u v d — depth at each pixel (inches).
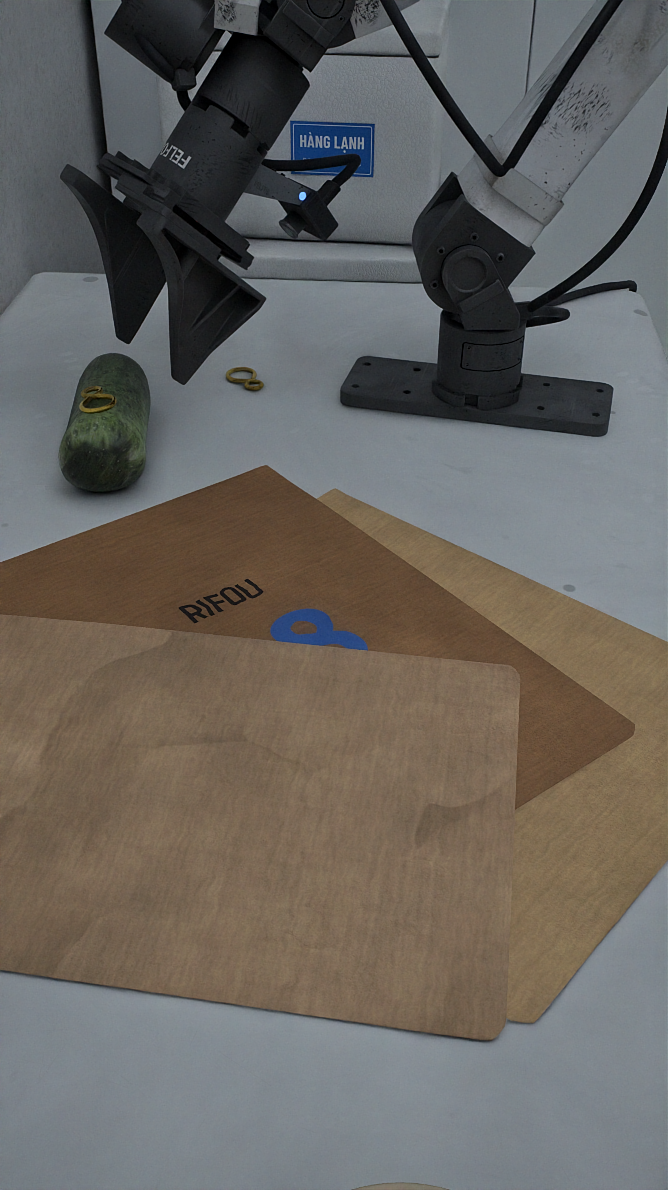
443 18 47.12
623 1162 15.34
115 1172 15.20
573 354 36.39
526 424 32.22
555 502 29.08
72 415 29.58
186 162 27.51
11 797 20.64
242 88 27.24
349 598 25.53
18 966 17.70
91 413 28.49
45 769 21.21
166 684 23.05
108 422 28.21
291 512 28.47
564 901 18.80
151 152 64.62
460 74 60.95
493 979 17.50
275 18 25.94
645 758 21.52
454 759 21.35
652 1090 16.18
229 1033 16.88
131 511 28.64
